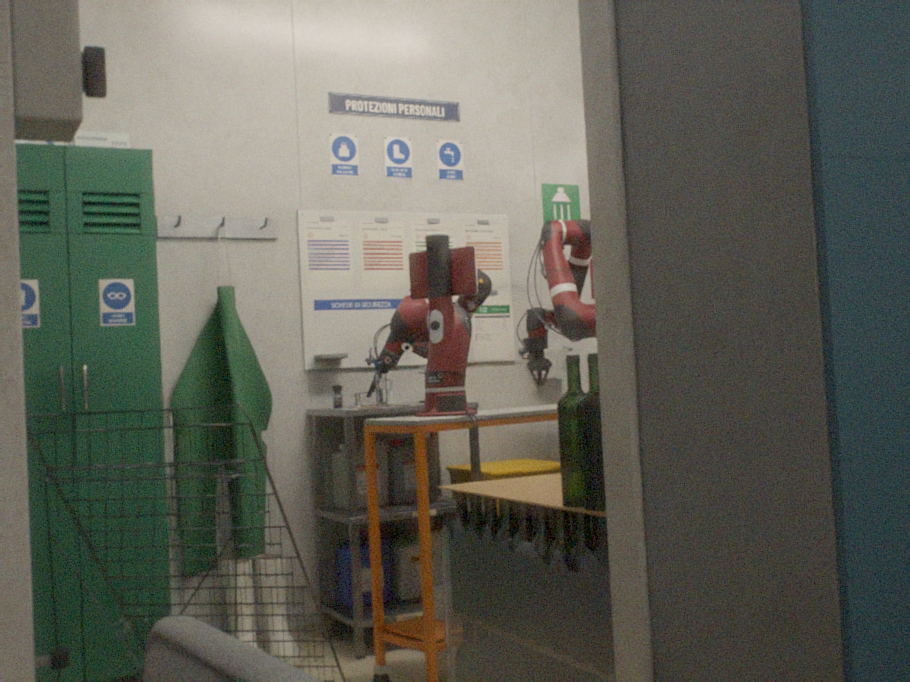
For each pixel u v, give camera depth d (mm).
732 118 1553
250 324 4179
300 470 4238
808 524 1442
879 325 1439
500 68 4762
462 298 3954
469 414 3351
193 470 3999
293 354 4252
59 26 958
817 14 1418
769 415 1503
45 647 3334
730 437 1578
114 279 3491
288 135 4293
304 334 4261
